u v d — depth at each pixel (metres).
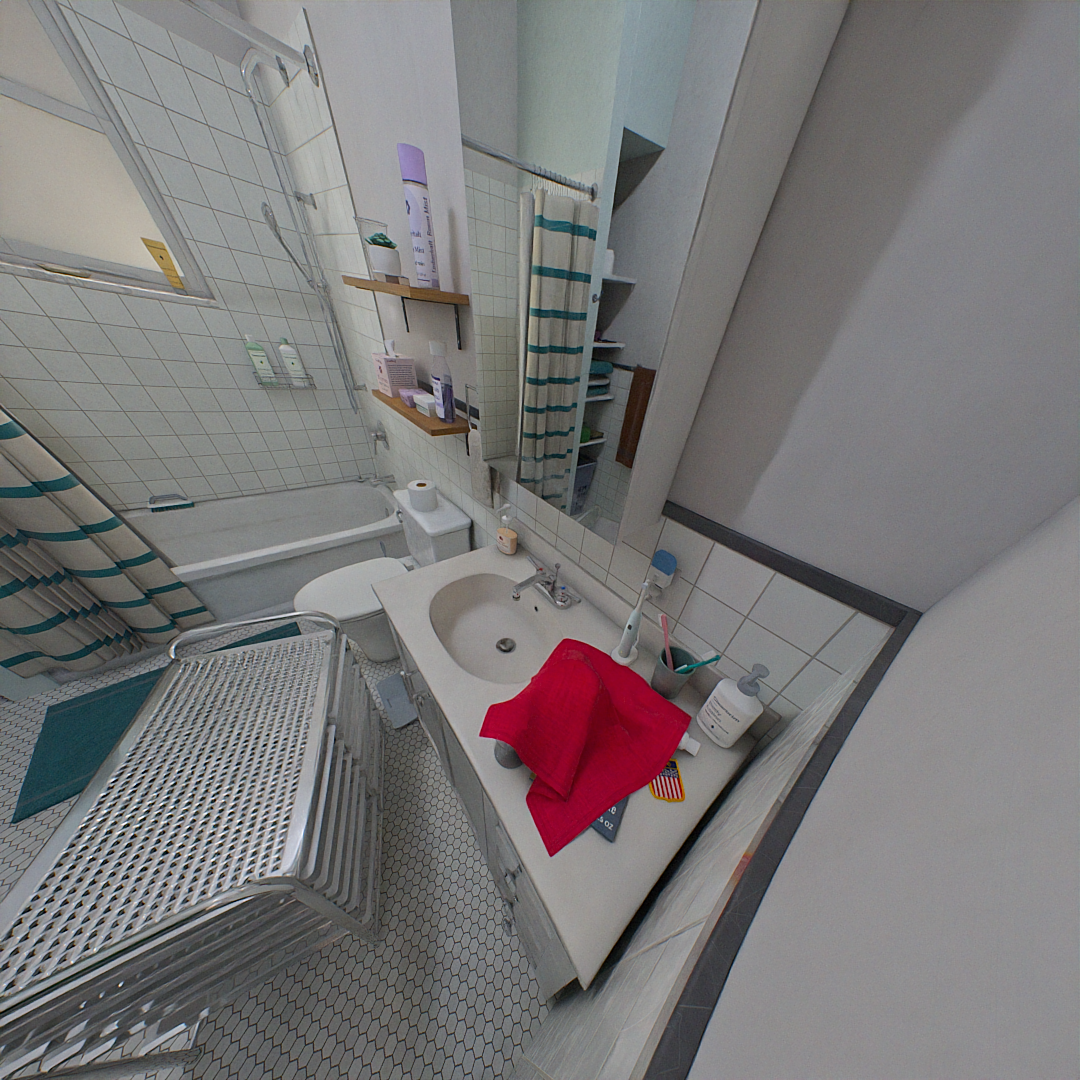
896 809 0.165
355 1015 0.941
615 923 0.472
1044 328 0.341
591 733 0.656
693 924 0.267
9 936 0.577
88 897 0.600
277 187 1.688
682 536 0.669
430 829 1.217
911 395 0.401
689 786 0.608
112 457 1.801
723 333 0.505
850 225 0.401
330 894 0.729
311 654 0.956
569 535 0.957
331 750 0.792
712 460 0.584
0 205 1.487
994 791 0.128
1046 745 0.127
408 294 0.879
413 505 1.454
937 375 0.385
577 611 0.934
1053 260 0.332
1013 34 0.327
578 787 0.580
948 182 0.356
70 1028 0.632
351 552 1.987
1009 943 0.093
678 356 0.471
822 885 0.172
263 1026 0.932
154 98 1.472
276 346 1.908
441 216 0.947
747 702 0.594
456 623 1.032
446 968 0.996
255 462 2.098
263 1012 0.945
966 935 0.101
